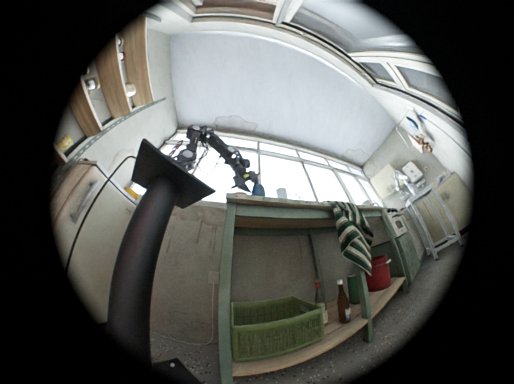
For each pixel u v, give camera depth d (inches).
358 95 45.43
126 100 14.42
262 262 27.91
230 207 18.22
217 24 16.67
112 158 20.65
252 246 30.17
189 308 16.01
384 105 40.85
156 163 9.28
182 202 16.20
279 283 25.01
